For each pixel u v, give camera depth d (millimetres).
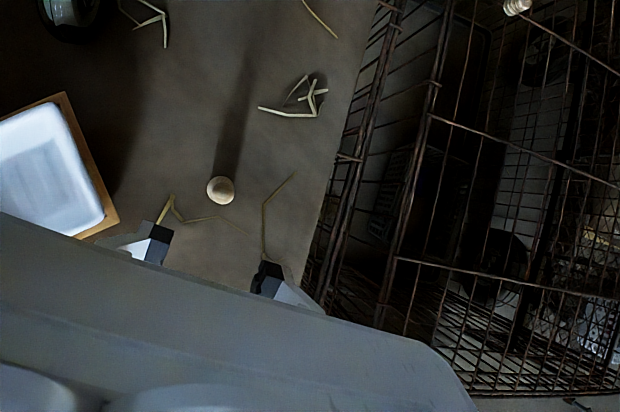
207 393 66
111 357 80
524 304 974
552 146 1375
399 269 1221
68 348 76
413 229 1219
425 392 121
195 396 65
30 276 85
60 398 55
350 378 110
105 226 245
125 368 79
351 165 342
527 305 946
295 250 320
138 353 85
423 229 1219
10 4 246
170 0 277
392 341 143
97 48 267
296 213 317
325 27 311
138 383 78
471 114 1241
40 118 223
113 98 273
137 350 86
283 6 300
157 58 279
